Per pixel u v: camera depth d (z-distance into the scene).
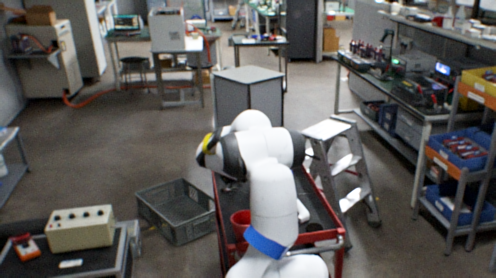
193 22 6.321
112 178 3.737
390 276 2.686
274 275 1.021
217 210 2.275
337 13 7.602
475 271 2.750
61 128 4.734
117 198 3.440
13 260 2.293
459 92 2.814
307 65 7.694
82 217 2.381
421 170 3.062
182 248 2.885
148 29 6.229
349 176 3.884
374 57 4.257
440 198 3.117
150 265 2.722
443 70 3.402
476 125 3.251
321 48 7.827
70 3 5.826
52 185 3.601
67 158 4.067
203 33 6.046
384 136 4.239
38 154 4.129
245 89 3.412
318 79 6.856
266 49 8.870
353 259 2.827
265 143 1.006
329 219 1.763
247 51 8.644
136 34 5.804
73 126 4.795
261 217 0.972
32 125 4.791
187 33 5.710
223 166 1.000
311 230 1.652
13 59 5.163
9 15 5.195
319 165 2.733
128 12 11.736
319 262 1.070
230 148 0.983
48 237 2.287
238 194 1.925
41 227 2.556
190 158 4.135
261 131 1.027
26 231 2.531
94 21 6.354
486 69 2.805
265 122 1.102
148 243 2.925
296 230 1.017
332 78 6.933
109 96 5.797
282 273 1.031
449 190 3.198
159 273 2.657
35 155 4.107
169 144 4.420
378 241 3.012
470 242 2.882
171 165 3.991
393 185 3.753
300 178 2.077
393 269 2.747
